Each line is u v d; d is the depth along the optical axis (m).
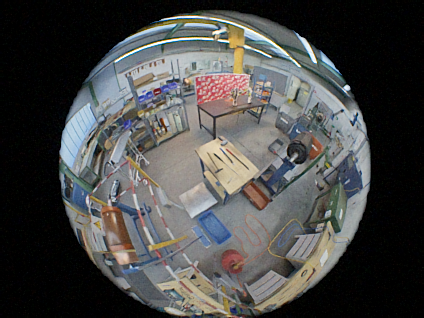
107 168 2.061
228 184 1.051
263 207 1.567
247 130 2.771
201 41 2.903
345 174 0.743
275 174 1.482
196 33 1.700
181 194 1.785
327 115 2.646
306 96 4.292
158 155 2.283
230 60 5.218
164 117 3.286
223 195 1.546
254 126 2.902
